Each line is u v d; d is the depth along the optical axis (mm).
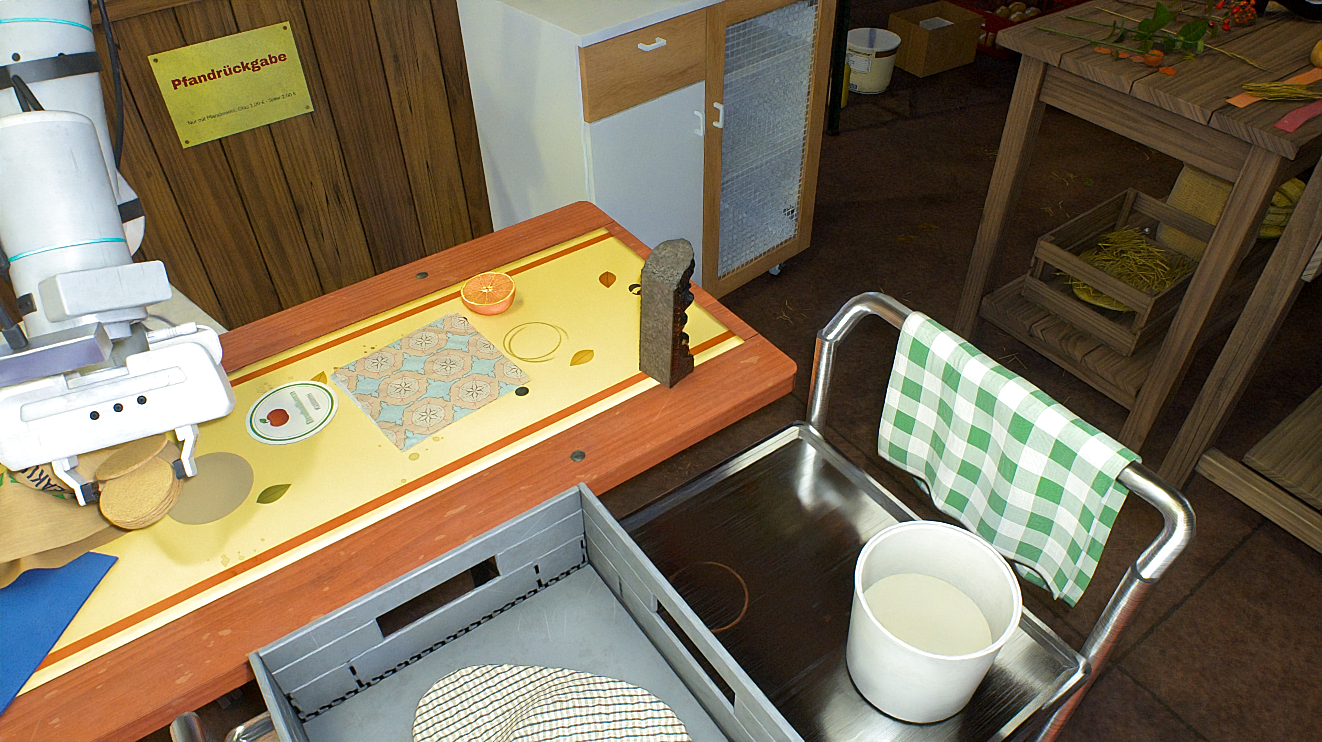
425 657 759
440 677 744
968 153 3038
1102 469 712
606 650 762
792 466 934
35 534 814
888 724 714
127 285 730
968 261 2536
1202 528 1785
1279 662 1546
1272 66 1594
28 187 697
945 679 654
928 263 2531
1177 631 1604
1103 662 742
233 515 882
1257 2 1779
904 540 733
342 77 1979
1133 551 1746
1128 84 1550
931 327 833
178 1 1685
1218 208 2057
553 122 1761
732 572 833
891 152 3050
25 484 850
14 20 788
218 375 775
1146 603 1653
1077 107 1716
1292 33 1726
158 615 792
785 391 1041
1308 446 1685
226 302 2110
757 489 911
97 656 760
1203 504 1833
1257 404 2060
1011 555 851
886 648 660
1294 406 2052
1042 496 780
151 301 746
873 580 753
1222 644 1580
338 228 2179
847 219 2720
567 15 1635
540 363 1054
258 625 784
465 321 1114
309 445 956
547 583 810
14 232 700
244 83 1857
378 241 2268
